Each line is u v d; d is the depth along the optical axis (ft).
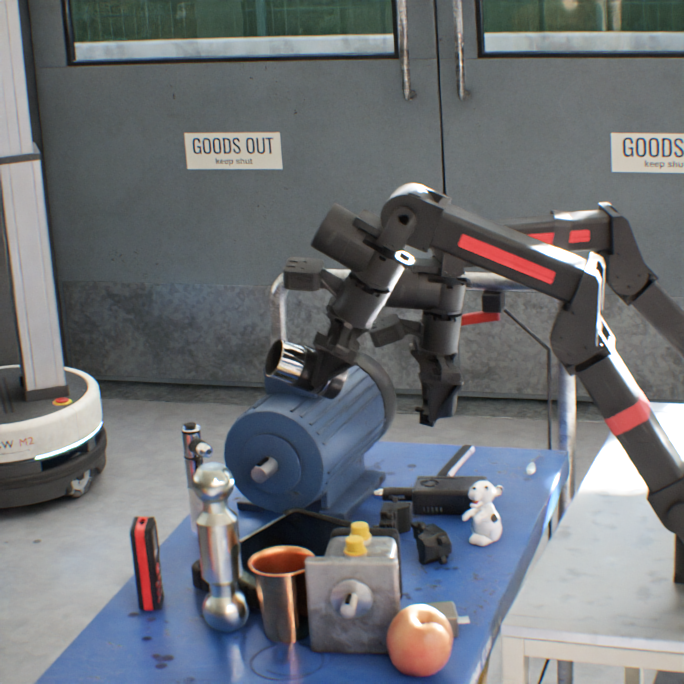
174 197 16.437
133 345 17.086
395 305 7.728
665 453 6.702
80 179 16.677
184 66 15.972
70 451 14.418
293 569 6.717
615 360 6.683
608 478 7.985
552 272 6.571
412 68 15.329
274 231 16.241
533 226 7.660
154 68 16.068
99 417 14.589
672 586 6.858
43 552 13.425
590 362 6.736
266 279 16.427
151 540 6.831
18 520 14.069
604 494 7.808
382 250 6.730
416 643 6.168
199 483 6.503
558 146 15.161
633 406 6.662
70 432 14.140
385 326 7.774
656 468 6.727
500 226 6.681
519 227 7.655
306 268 6.833
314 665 6.418
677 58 14.594
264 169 16.069
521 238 6.632
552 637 6.590
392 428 15.625
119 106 16.302
